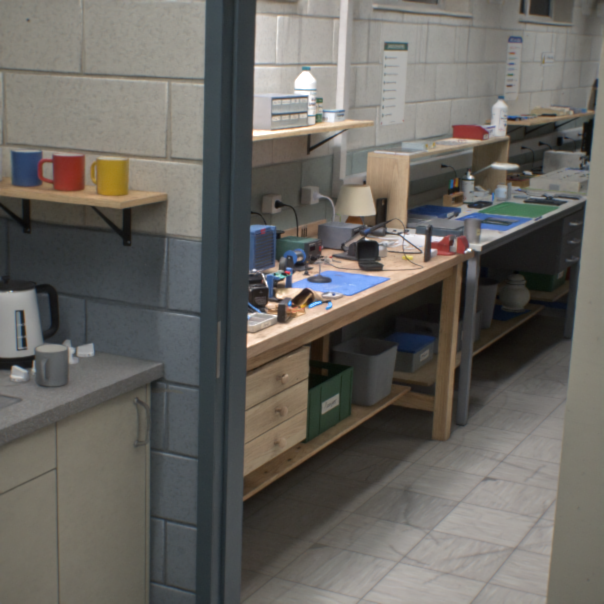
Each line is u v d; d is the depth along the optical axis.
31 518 2.725
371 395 4.825
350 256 4.577
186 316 3.011
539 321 7.305
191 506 3.132
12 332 2.945
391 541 4.032
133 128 2.959
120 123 2.973
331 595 3.628
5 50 3.081
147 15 2.872
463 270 7.081
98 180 2.867
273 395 3.515
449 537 4.081
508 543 4.048
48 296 3.193
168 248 2.994
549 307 7.148
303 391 3.689
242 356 3.117
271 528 4.105
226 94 2.844
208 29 2.798
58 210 3.116
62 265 3.150
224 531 3.157
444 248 4.746
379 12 5.422
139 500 3.133
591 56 9.103
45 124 3.075
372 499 4.394
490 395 5.739
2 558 2.651
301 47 4.786
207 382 3.015
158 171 2.955
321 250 4.517
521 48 7.451
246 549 3.931
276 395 3.522
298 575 3.755
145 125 2.942
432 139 6.285
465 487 4.544
